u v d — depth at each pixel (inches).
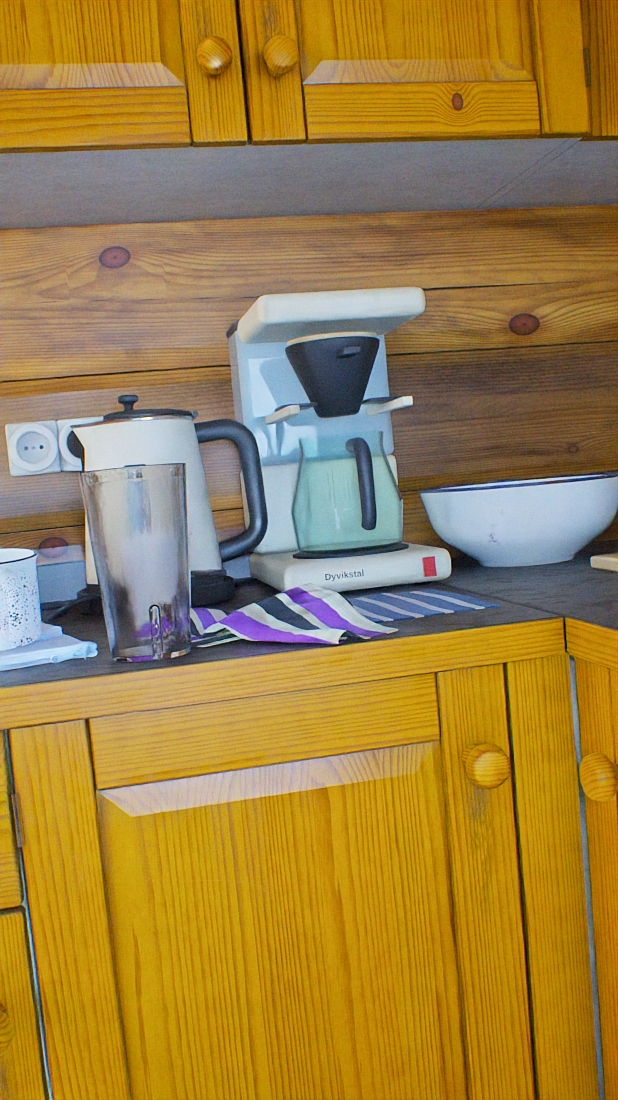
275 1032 32.78
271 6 41.88
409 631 33.58
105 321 53.75
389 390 57.08
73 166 43.36
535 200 56.51
